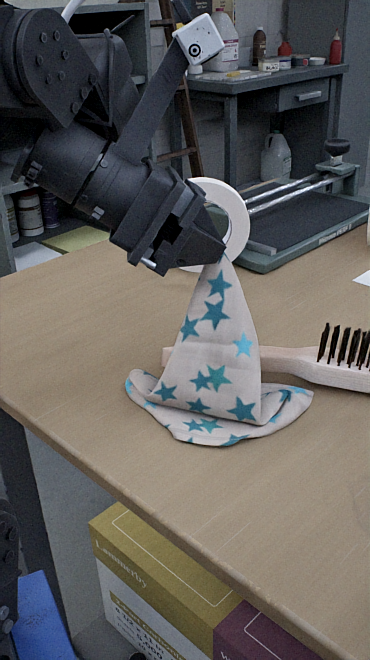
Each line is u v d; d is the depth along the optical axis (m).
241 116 3.561
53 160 0.432
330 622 0.367
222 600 0.879
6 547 0.414
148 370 0.617
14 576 0.426
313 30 3.383
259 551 0.416
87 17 2.017
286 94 3.026
